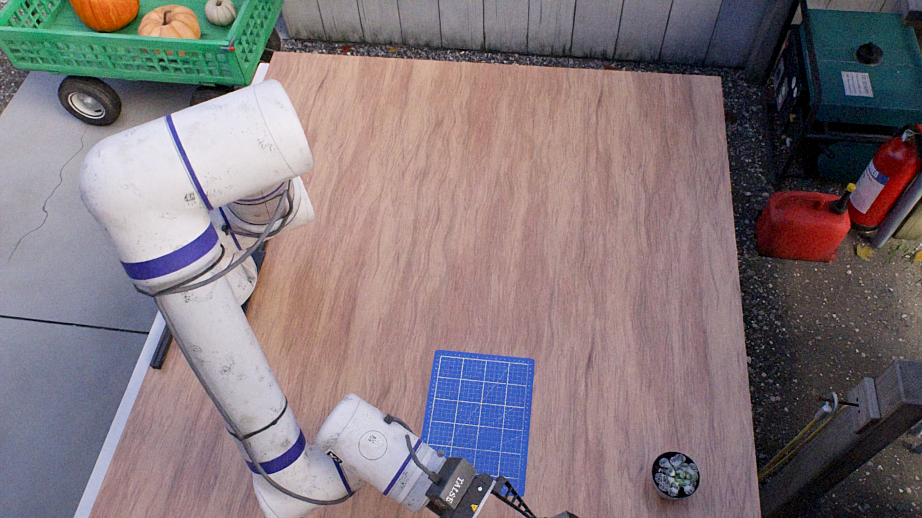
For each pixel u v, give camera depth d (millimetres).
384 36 3435
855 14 2791
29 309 2745
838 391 2437
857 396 1446
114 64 2904
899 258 2714
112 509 1449
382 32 3416
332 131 1994
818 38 2726
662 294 1667
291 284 1725
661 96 2014
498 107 2018
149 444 1520
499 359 1592
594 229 1775
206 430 1532
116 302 2746
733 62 3269
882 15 2781
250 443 1115
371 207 1842
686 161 1882
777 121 3115
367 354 1614
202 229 971
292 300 1700
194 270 967
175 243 941
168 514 1439
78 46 2838
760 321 2594
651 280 1689
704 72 3300
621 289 1679
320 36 3491
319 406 1551
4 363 2623
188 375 1605
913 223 2670
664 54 3287
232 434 1113
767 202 2684
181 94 3358
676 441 1476
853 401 1461
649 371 1563
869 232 2780
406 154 1936
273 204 1196
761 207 2869
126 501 1457
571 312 1651
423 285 1708
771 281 2683
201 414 1553
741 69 3298
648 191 1833
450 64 2122
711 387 1537
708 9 3063
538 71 2090
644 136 1936
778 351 2527
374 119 2013
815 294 2645
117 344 2646
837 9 2976
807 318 2593
